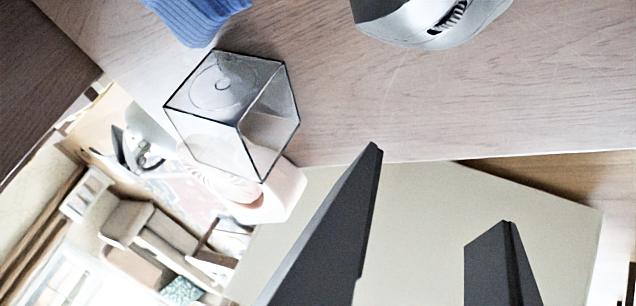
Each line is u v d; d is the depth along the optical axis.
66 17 0.437
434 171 1.487
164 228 4.272
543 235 1.318
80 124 3.388
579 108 0.240
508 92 0.259
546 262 1.277
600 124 0.241
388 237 1.403
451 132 0.314
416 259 1.354
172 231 4.335
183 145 0.457
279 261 1.421
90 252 4.552
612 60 0.205
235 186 0.477
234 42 0.345
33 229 4.024
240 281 1.408
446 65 0.266
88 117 3.131
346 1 0.260
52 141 2.167
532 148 0.287
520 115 0.269
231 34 0.338
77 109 0.613
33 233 4.028
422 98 0.300
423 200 1.444
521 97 0.257
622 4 0.180
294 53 0.323
